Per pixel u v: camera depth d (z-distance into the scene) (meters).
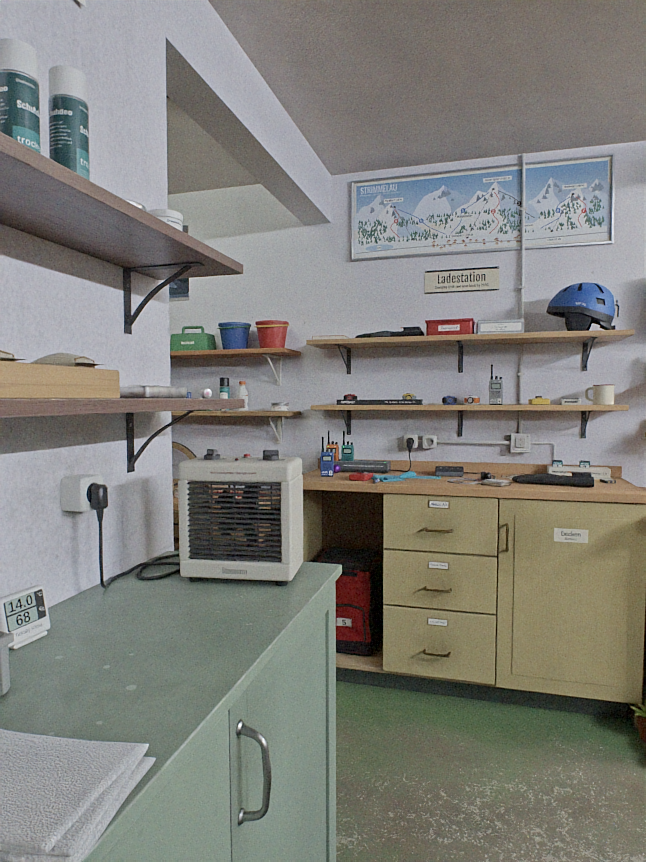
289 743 0.985
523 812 1.678
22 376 0.695
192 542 1.135
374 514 2.782
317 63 1.830
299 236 2.822
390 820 1.651
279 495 1.086
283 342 2.738
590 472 2.226
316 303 2.817
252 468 1.089
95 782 0.502
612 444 2.482
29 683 0.724
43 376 0.730
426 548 2.272
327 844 1.228
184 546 1.117
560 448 2.542
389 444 2.755
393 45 1.736
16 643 0.828
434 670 2.290
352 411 2.797
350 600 2.536
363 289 2.748
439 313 2.656
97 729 0.623
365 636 2.472
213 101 1.633
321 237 2.792
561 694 2.159
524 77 1.910
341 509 2.827
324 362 2.822
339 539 2.839
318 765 1.162
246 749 0.785
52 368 0.746
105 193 0.799
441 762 1.917
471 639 2.242
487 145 2.432
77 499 1.015
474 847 1.546
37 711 0.659
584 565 2.110
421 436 2.710
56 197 0.771
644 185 2.391
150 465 1.301
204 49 1.518
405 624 2.313
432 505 2.254
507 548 2.150
